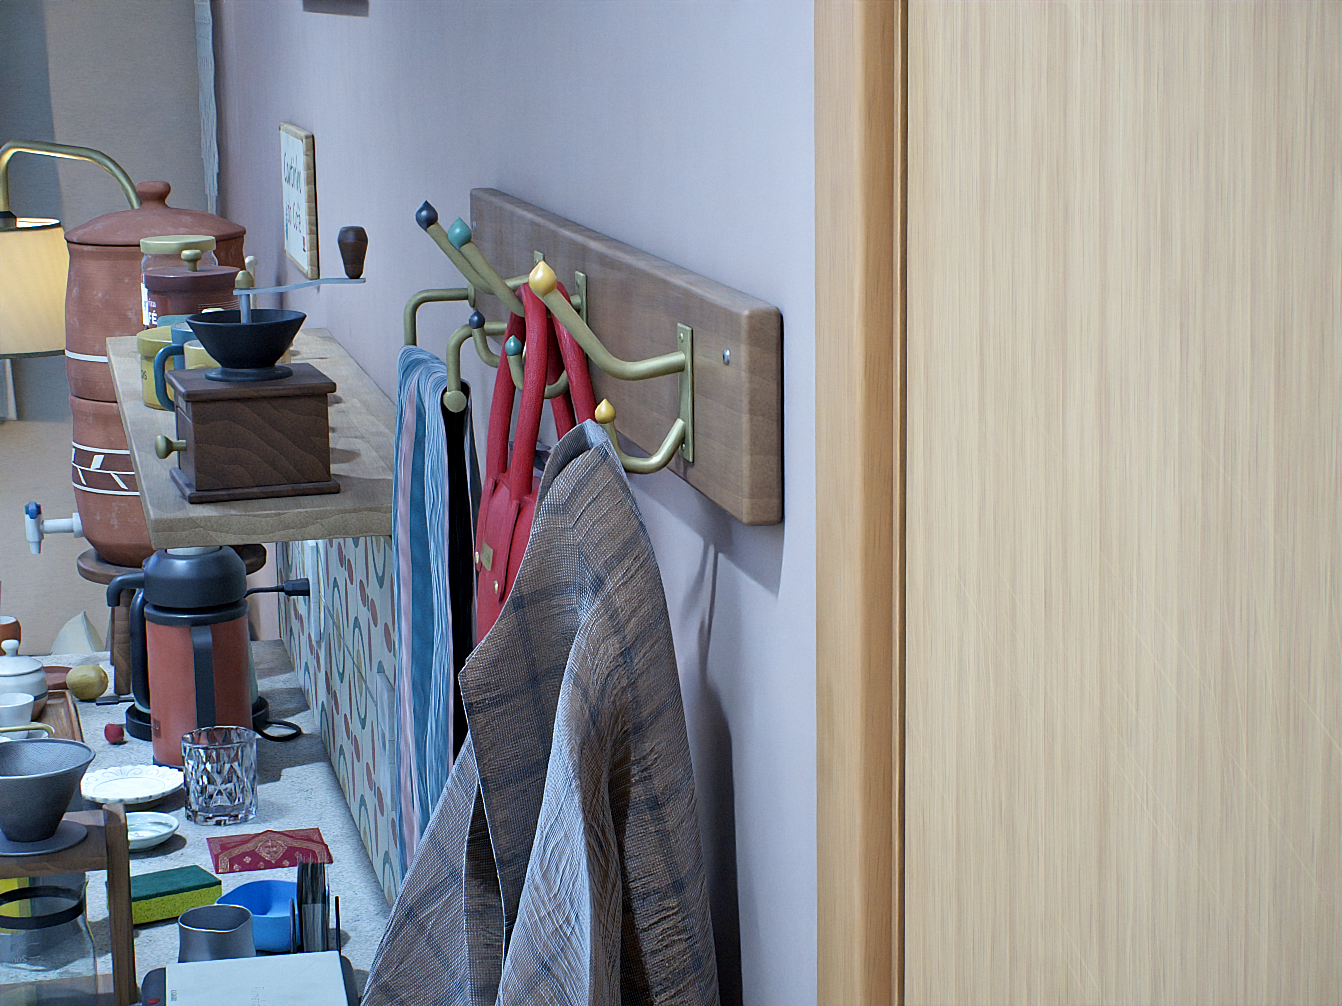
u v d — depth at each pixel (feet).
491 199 5.838
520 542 4.757
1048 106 2.806
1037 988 2.996
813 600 3.766
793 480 3.830
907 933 3.453
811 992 3.899
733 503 3.915
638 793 4.111
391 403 8.115
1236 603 2.431
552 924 4.084
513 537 4.796
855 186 3.302
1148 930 2.676
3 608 16.370
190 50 16.013
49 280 13.077
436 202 7.054
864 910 3.483
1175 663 2.572
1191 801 2.554
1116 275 2.656
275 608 13.058
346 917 8.727
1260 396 2.358
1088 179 2.712
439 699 5.711
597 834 4.085
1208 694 2.502
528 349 4.780
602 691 4.029
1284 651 2.341
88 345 11.221
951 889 3.269
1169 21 2.498
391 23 7.705
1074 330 2.773
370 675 8.942
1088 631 2.784
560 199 5.396
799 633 3.847
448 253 5.231
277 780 10.243
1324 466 2.247
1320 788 2.290
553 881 4.076
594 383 4.851
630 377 4.110
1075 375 2.777
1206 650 2.501
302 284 6.677
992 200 2.987
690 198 4.329
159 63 15.983
